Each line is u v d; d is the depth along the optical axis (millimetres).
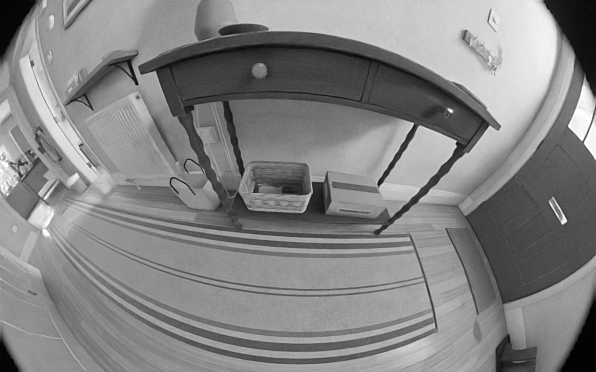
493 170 566
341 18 253
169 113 522
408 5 151
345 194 619
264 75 190
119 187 948
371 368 332
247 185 667
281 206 624
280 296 557
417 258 659
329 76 205
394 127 548
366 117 536
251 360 369
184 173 788
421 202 977
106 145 516
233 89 228
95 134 428
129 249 593
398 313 477
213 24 183
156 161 658
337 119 563
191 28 257
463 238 723
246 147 709
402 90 198
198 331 415
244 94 237
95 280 395
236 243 714
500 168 502
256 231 769
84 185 863
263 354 390
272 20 275
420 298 506
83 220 630
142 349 283
